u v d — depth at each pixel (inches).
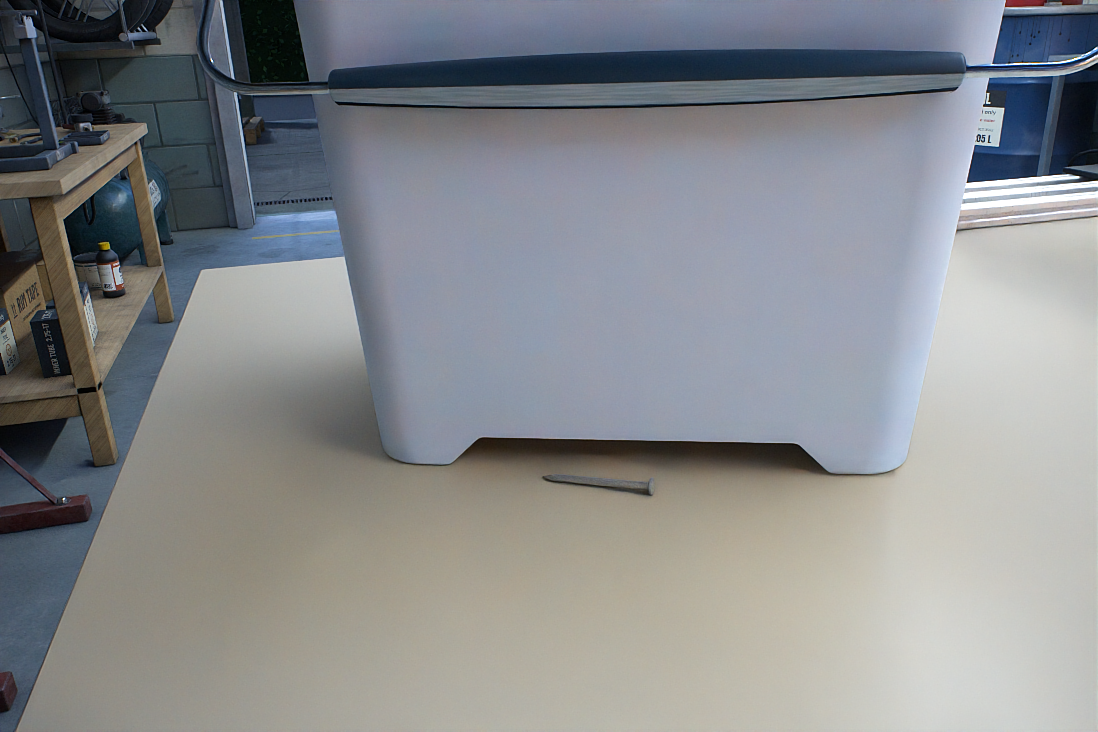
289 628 12.34
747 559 13.55
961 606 12.33
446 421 16.20
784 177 13.61
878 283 14.20
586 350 15.27
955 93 12.87
